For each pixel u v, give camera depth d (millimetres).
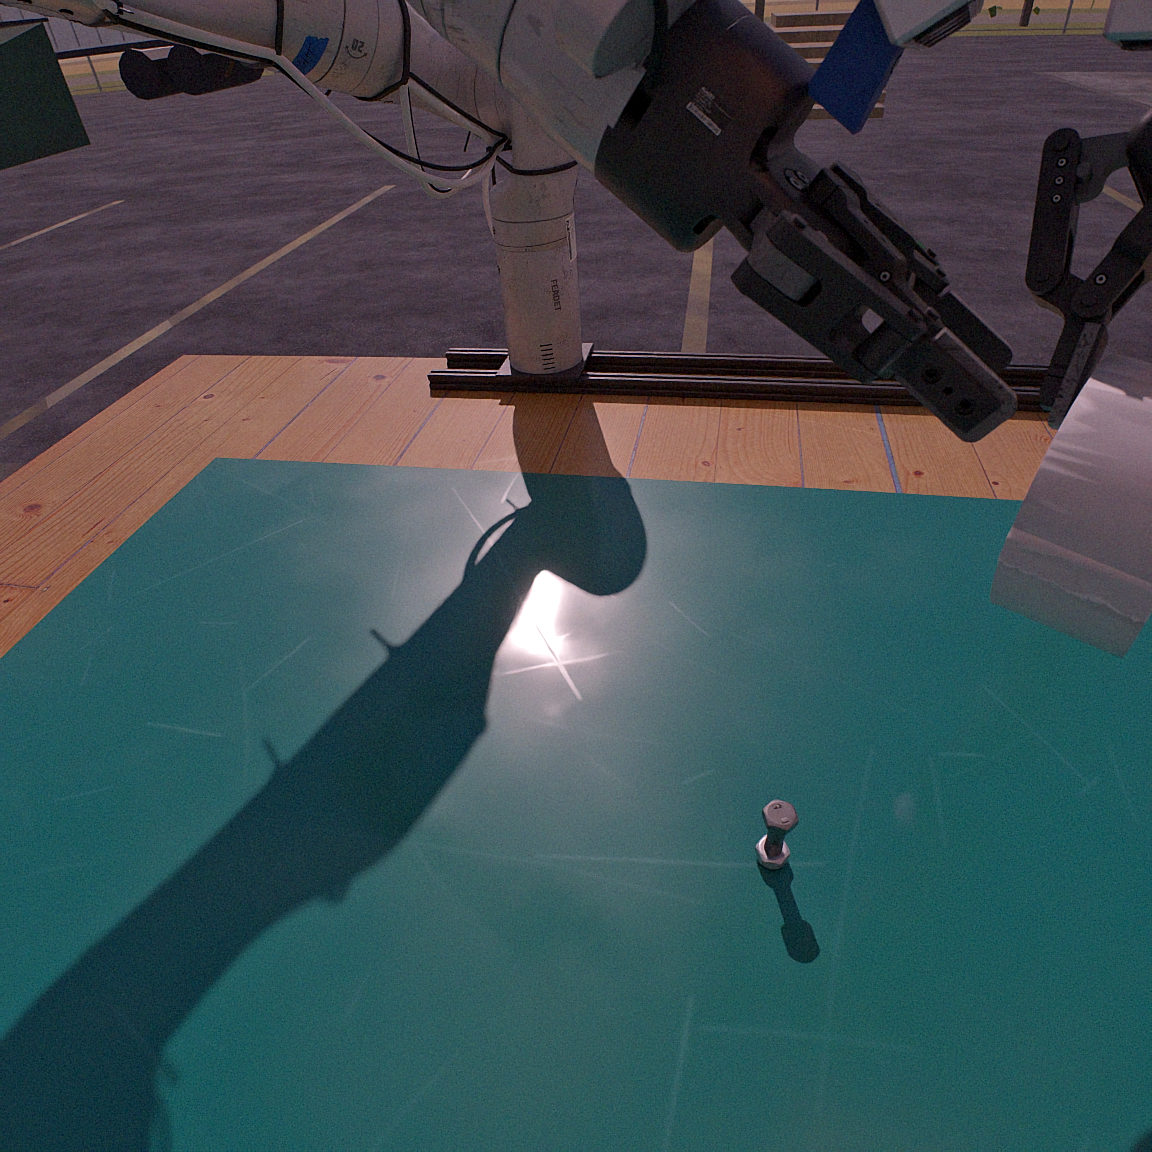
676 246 270
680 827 422
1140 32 184
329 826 436
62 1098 327
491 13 239
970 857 395
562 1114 315
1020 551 256
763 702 490
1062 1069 314
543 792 446
